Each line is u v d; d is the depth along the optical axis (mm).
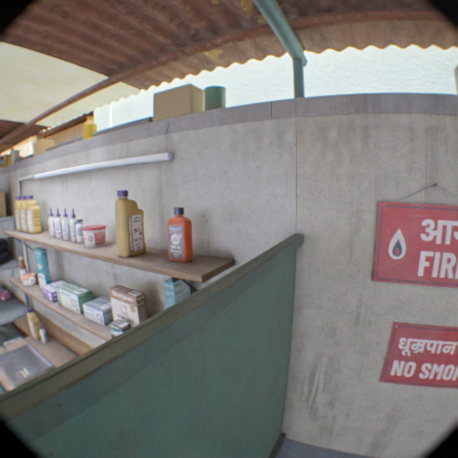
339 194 712
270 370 659
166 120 951
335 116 684
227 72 1096
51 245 1122
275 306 644
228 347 428
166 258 899
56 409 144
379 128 635
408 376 663
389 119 618
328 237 743
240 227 869
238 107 814
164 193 999
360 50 760
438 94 542
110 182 1142
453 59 673
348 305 738
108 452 202
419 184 607
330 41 750
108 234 1195
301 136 738
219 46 755
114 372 195
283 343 749
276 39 789
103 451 197
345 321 747
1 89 908
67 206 1350
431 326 623
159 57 850
